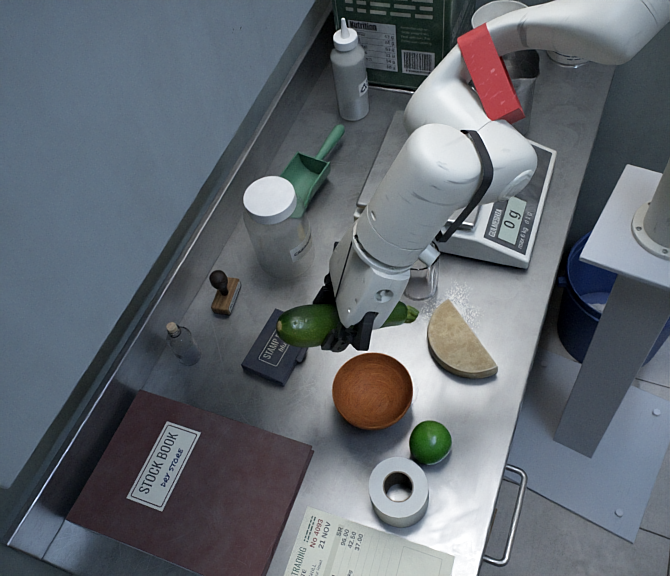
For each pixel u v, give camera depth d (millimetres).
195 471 996
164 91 491
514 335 1067
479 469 962
